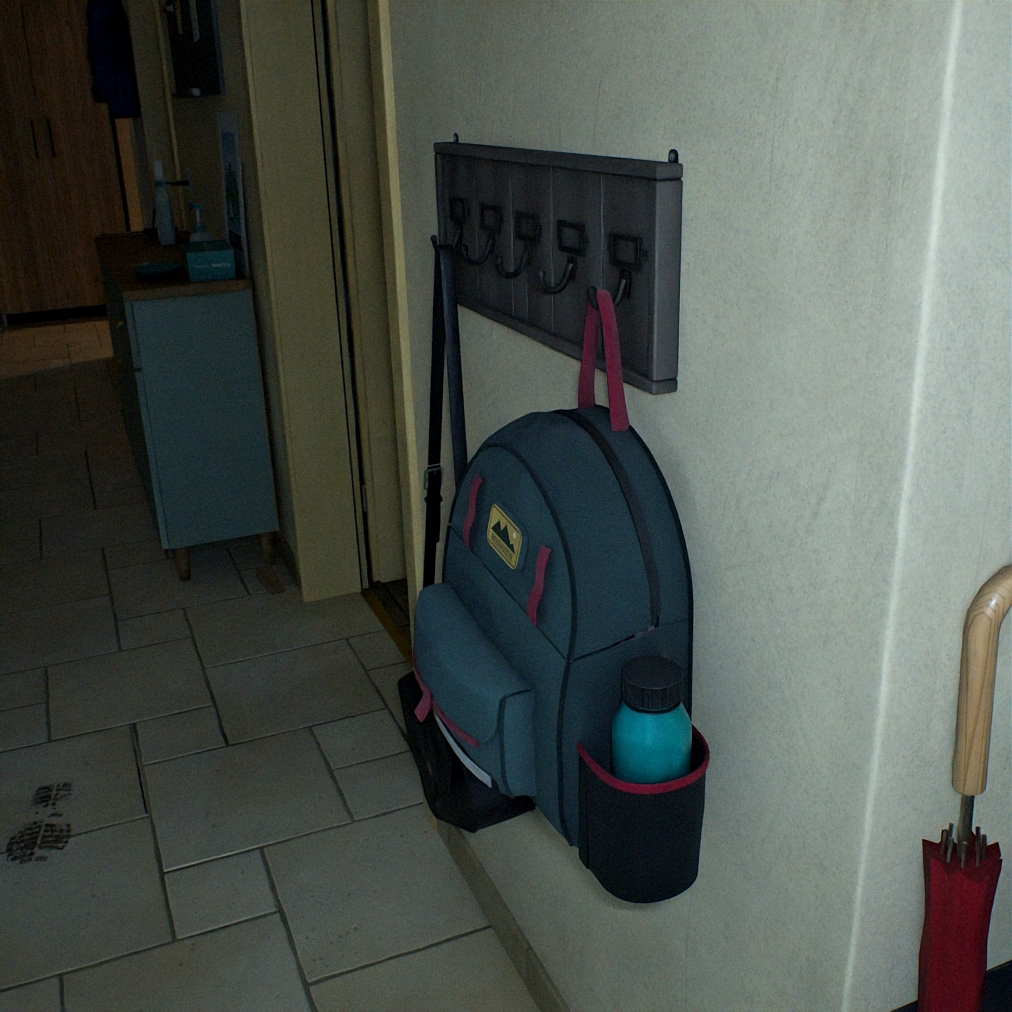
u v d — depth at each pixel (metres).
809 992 0.881
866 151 0.659
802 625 0.806
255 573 2.989
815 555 0.777
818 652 0.793
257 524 2.956
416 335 1.570
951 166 0.607
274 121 2.392
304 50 2.367
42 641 2.649
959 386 0.666
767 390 0.797
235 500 2.910
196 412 2.791
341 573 2.821
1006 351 0.673
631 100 0.905
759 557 0.844
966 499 0.702
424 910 1.742
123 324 2.840
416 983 1.599
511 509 0.974
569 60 0.994
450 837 1.839
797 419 0.770
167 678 2.463
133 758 2.167
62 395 4.862
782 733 0.856
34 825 1.973
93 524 3.371
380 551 2.845
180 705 2.352
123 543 3.221
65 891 1.804
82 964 1.649
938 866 0.778
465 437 1.339
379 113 1.510
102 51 4.576
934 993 0.807
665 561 0.895
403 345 1.604
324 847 1.896
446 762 1.432
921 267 0.631
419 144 1.418
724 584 0.899
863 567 0.728
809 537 0.780
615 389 0.930
